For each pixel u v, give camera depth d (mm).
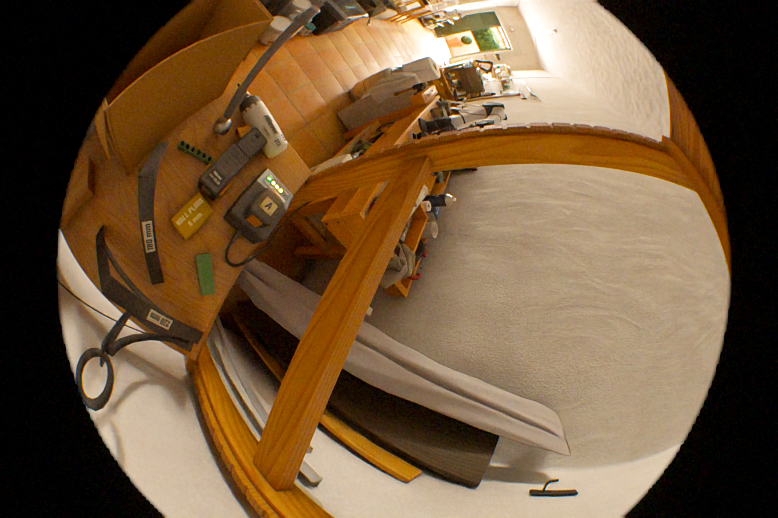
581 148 158
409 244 803
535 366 534
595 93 1145
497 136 210
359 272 192
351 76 1494
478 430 410
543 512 104
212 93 170
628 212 559
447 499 205
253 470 100
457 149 249
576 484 161
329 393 151
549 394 458
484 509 163
